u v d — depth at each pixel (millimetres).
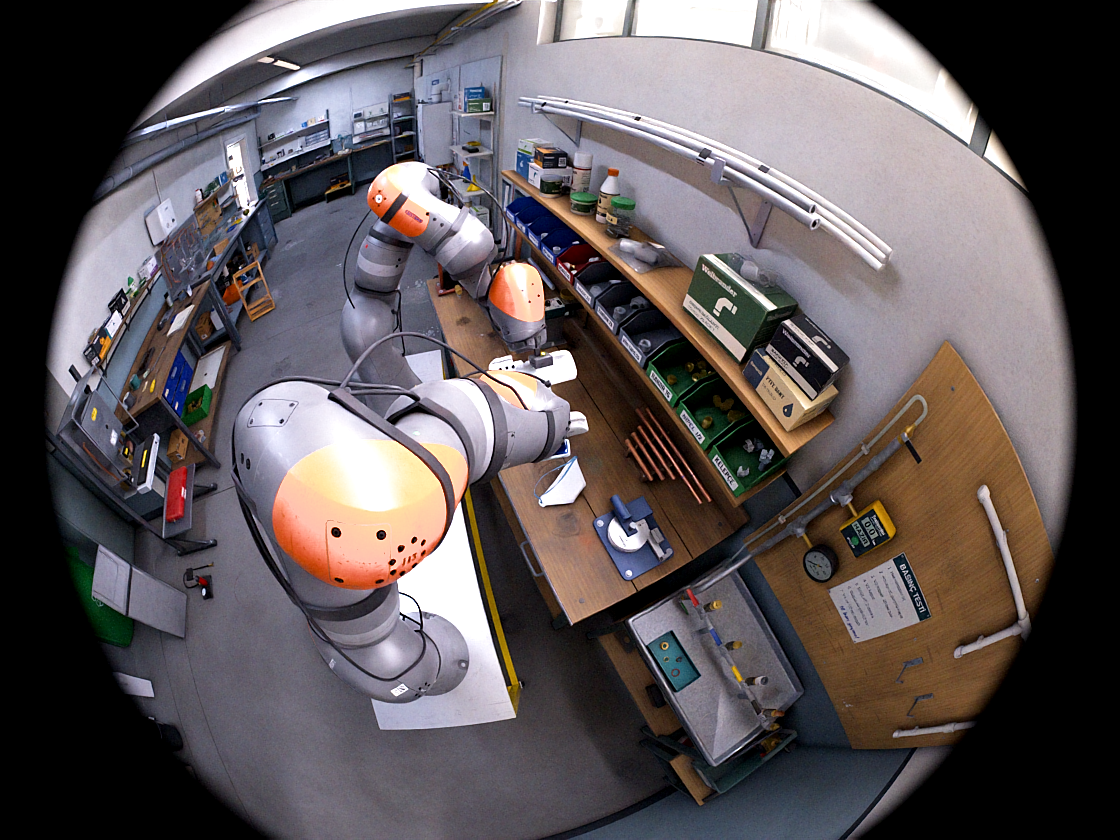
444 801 927
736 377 691
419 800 899
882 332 488
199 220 2092
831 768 489
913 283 383
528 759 1168
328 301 3053
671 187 877
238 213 2991
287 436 204
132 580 695
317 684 1215
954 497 348
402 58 3648
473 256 738
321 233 4092
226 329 2336
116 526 1000
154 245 1287
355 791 828
